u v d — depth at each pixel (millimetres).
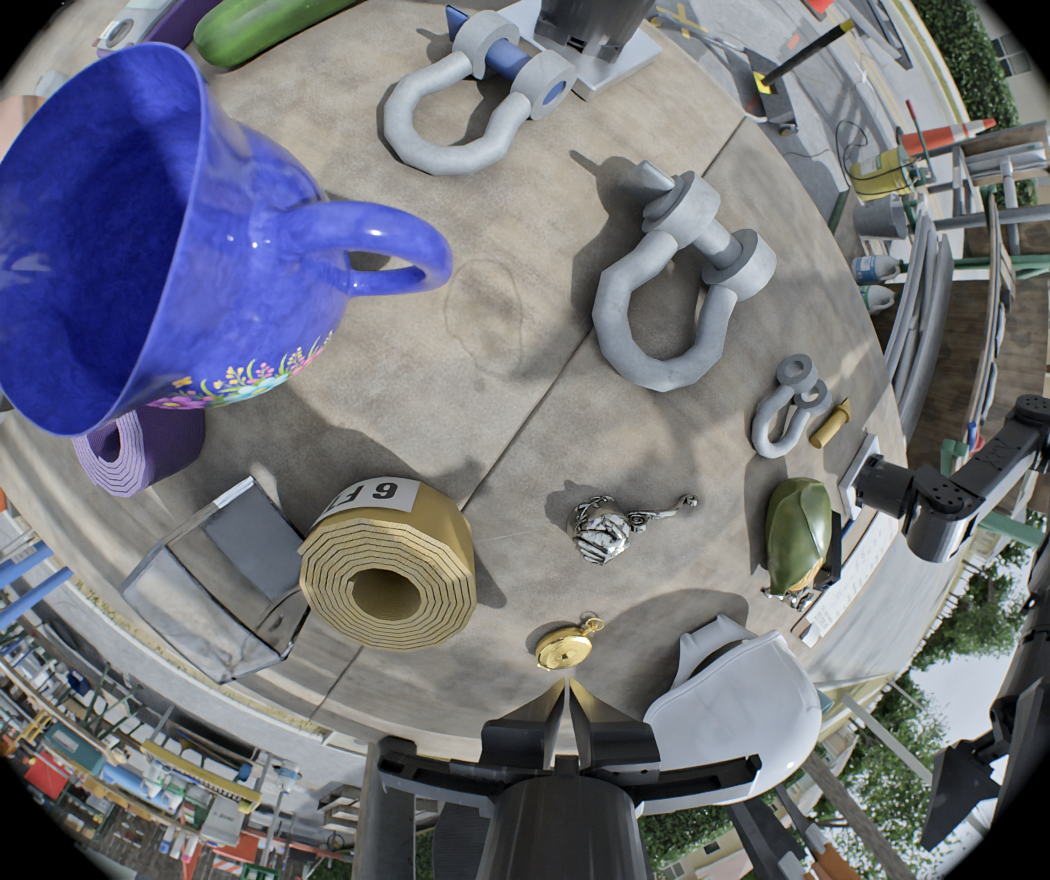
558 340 167
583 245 157
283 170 56
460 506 179
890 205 820
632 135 145
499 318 159
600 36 100
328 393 150
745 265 135
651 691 278
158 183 54
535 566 198
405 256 66
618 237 160
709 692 190
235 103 93
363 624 131
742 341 191
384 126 113
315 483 158
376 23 97
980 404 406
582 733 110
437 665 206
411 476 168
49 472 100
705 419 198
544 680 233
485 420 169
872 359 235
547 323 164
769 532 217
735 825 203
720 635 238
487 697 227
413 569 129
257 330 64
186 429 120
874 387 246
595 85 122
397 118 109
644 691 275
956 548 135
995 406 480
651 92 139
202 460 140
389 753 94
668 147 150
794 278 190
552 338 166
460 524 163
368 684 201
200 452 138
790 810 197
